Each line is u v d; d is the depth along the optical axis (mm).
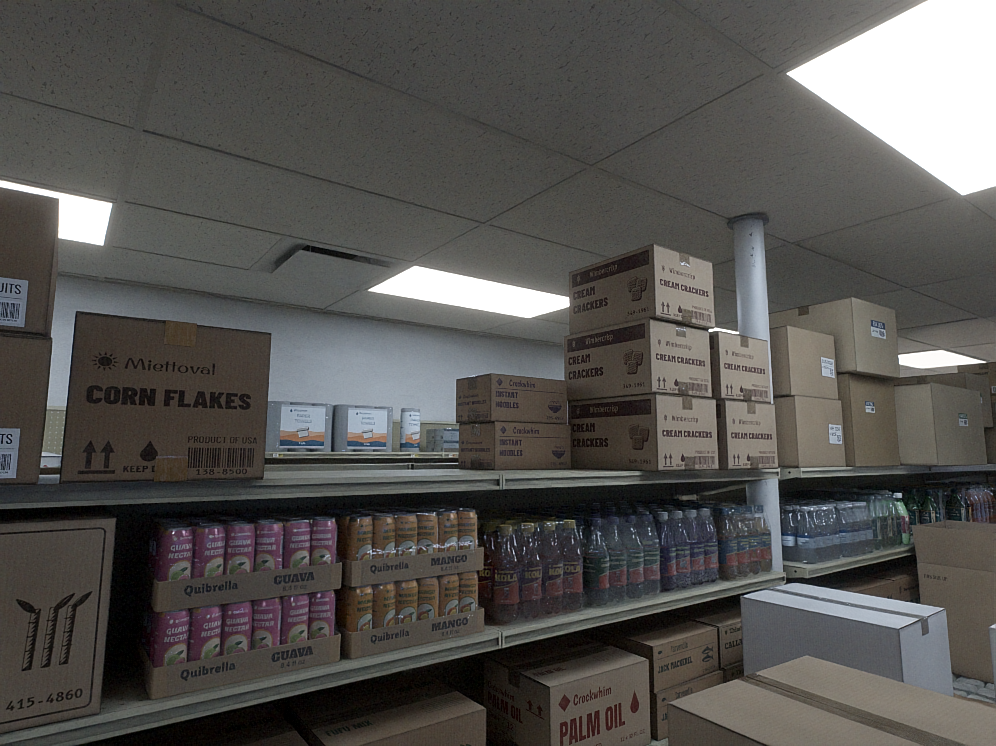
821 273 3086
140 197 2198
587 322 1951
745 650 1772
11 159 1916
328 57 1415
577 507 1983
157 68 1448
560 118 1668
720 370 1894
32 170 1991
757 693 915
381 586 1255
